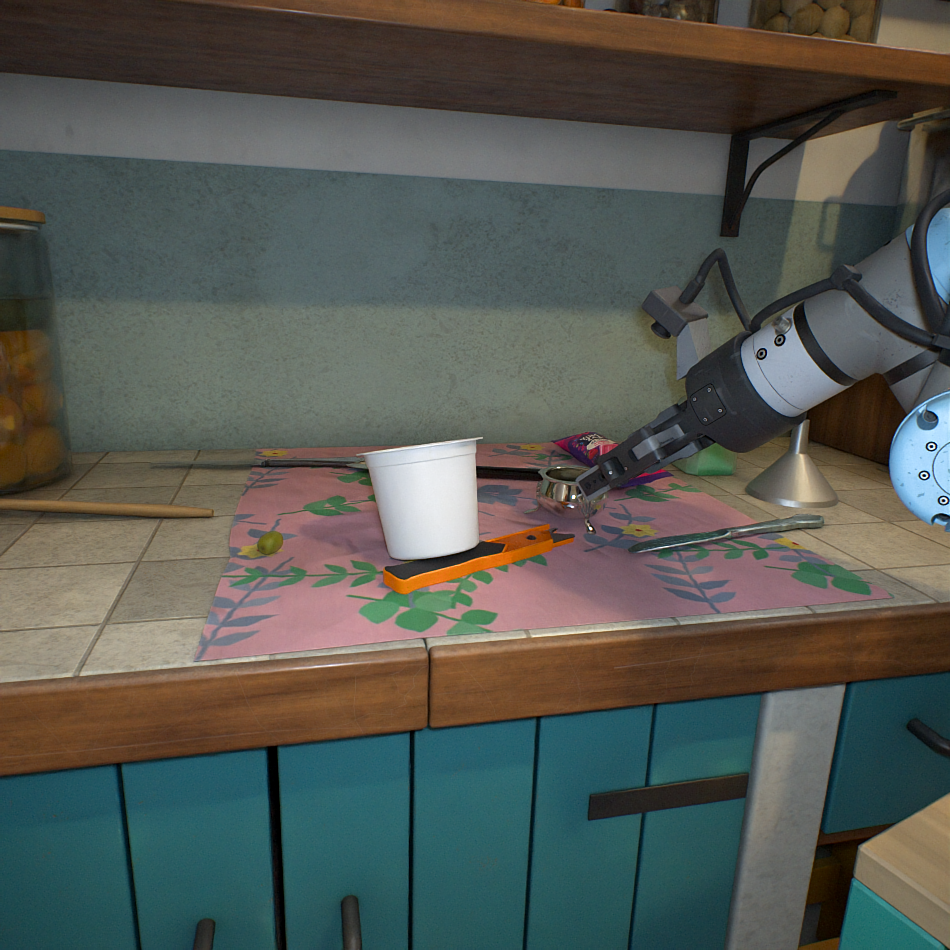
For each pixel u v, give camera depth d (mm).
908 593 523
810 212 973
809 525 654
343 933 480
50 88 747
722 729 542
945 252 389
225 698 395
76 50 646
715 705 534
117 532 592
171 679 386
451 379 920
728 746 547
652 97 745
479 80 702
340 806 484
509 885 534
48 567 519
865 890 282
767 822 577
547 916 550
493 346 922
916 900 264
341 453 869
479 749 497
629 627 459
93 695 378
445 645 428
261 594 485
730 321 987
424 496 509
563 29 582
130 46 629
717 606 490
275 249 834
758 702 543
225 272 828
